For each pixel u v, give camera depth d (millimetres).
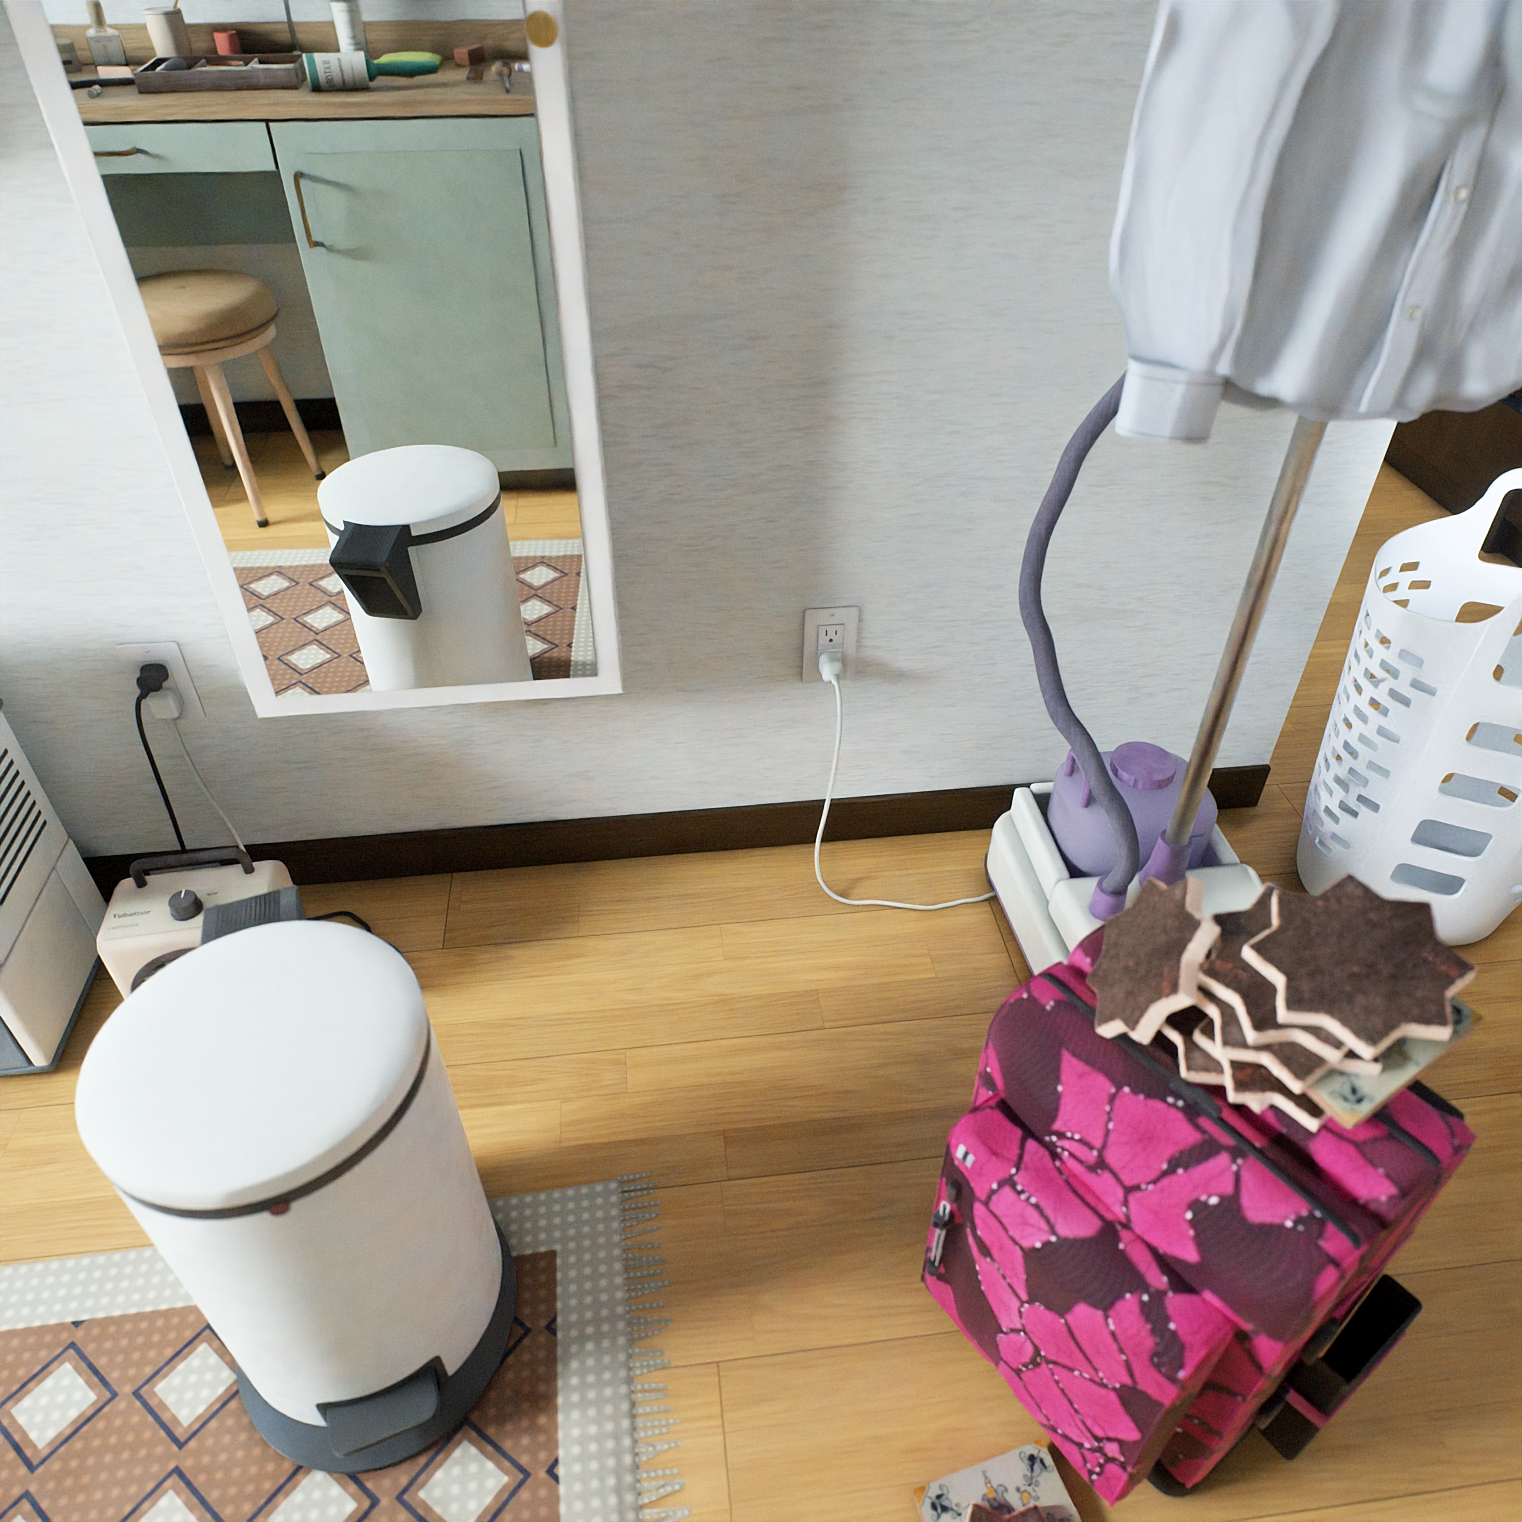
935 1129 1314
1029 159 1129
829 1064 1382
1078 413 1310
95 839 1528
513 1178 1263
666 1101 1341
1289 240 825
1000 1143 934
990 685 1550
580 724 1506
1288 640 1564
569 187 984
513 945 1528
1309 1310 768
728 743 1557
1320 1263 771
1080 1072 902
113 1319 1139
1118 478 1370
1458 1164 848
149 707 1400
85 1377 1096
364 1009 903
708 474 1301
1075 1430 948
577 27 1012
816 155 1103
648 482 1298
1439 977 783
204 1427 1063
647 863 1651
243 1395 1078
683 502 1319
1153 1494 1025
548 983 1478
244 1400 1075
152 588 1306
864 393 1262
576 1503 1015
